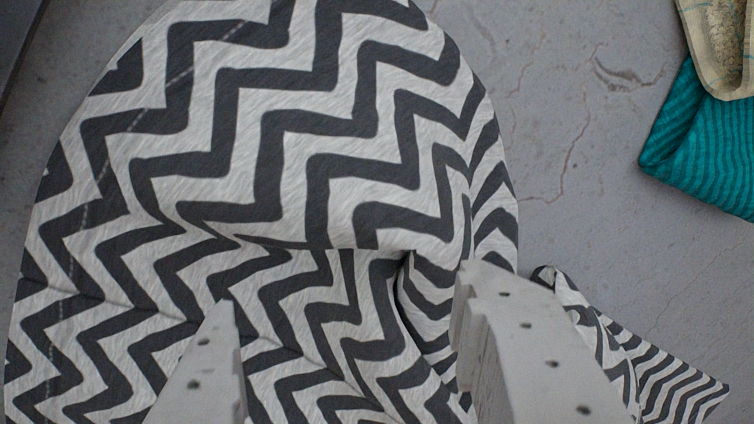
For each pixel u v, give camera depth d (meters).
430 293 0.189
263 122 0.166
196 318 0.210
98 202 0.178
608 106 0.221
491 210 0.223
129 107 0.165
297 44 0.170
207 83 0.166
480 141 0.206
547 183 0.231
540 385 0.073
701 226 0.271
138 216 0.183
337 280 0.203
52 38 0.156
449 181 0.183
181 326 0.209
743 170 0.232
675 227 0.265
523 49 0.199
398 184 0.166
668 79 0.223
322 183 0.162
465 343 0.094
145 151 0.168
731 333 0.326
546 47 0.201
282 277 0.211
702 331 0.315
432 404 0.202
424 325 0.202
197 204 0.168
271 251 0.203
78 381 0.207
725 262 0.290
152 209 0.177
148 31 0.159
